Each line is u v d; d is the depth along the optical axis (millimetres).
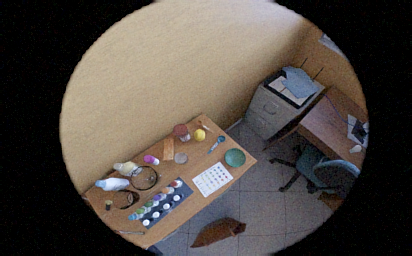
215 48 455
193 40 372
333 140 726
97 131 385
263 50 678
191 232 1081
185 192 548
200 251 998
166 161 613
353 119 791
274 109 1049
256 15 435
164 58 359
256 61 726
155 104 479
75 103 274
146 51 309
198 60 450
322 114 813
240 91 914
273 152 1450
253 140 1514
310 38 874
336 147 705
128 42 262
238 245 1028
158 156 624
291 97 942
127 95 371
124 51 273
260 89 1016
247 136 1536
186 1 260
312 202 1196
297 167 944
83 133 351
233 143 660
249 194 1247
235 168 603
